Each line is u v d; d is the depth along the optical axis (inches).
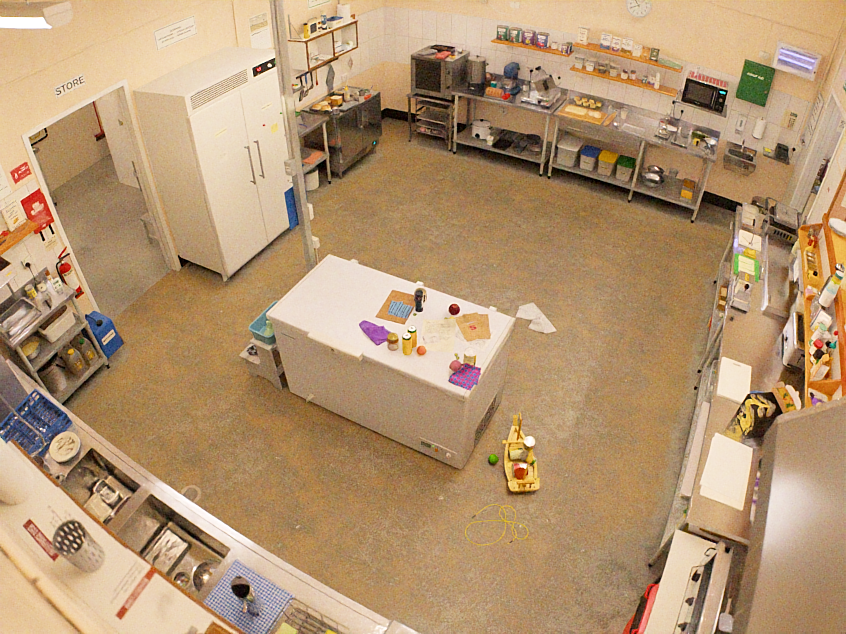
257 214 205.65
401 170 271.45
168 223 200.98
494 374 146.60
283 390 172.08
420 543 137.44
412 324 144.02
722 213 253.78
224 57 179.38
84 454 111.59
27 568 35.79
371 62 283.34
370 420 157.26
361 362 140.30
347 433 161.26
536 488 145.64
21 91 124.54
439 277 212.15
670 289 210.28
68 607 34.21
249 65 171.11
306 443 158.37
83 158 281.01
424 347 135.93
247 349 170.77
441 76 261.29
